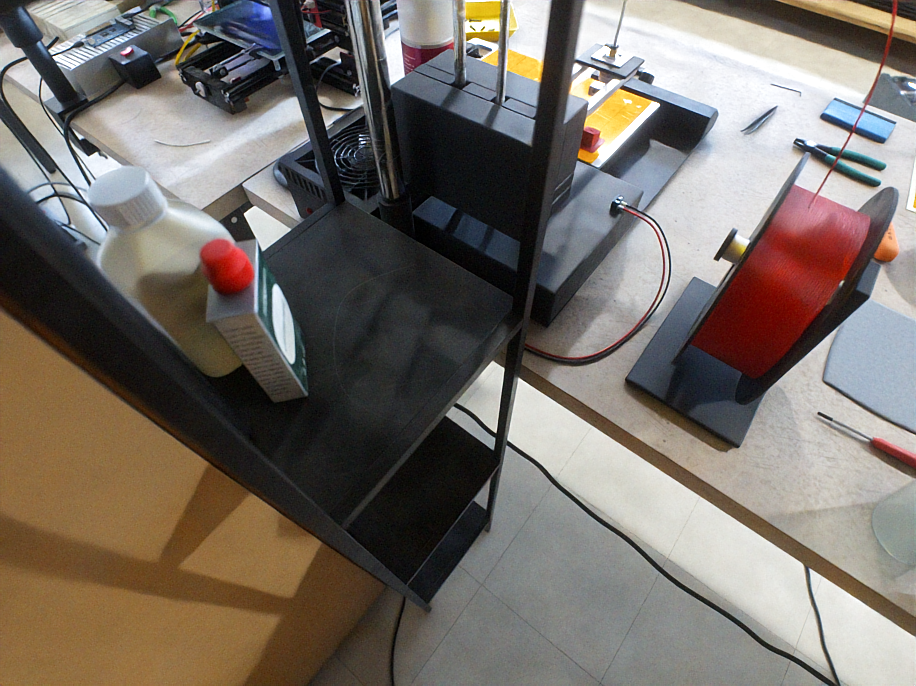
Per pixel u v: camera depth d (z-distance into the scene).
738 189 0.632
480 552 1.089
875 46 2.337
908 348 0.491
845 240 0.318
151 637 0.388
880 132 0.687
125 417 0.254
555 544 1.095
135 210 0.253
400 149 0.467
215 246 0.252
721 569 1.055
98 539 0.283
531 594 1.040
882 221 0.301
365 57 0.354
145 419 0.266
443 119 0.401
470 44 0.747
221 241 0.254
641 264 0.563
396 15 0.932
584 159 0.592
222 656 0.528
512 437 1.239
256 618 0.549
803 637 0.976
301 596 0.635
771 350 0.347
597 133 0.596
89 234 1.688
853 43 2.351
